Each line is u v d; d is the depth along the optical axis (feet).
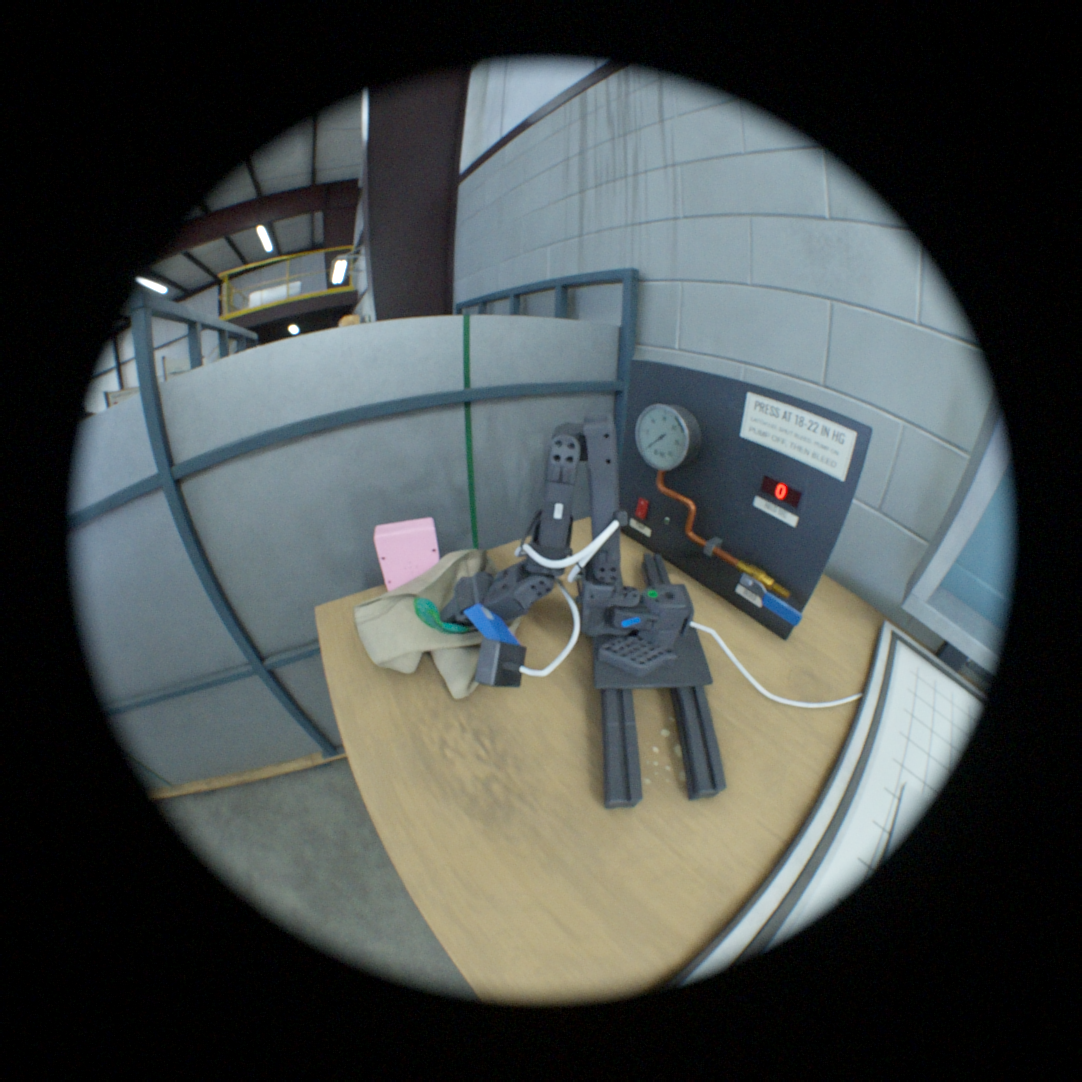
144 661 1.309
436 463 2.463
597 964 0.341
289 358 1.512
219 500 1.555
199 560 1.482
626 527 2.164
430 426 2.306
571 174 2.508
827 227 1.045
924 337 0.865
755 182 1.235
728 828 0.675
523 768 0.939
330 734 2.897
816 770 0.761
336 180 14.075
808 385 1.769
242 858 1.397
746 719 1.039
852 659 1.181
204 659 1.751
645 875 0.588
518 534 3.234
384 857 2.074
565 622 1.539
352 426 1.975
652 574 1.686
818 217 1.053
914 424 1.150
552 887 0.575
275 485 1.797
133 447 0.967
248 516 1.739
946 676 0.805
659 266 2.366
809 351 1.656
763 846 0.579
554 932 0.441
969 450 0.819
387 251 4.782
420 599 1.326
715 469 1.518
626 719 1.005
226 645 1.876
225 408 1.368
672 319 2.520
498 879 0.592
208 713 1.855
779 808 0.683
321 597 2.323
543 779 0.905
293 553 2.054
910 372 1.052
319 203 14.433
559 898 0.542
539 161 2.723
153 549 1.265
